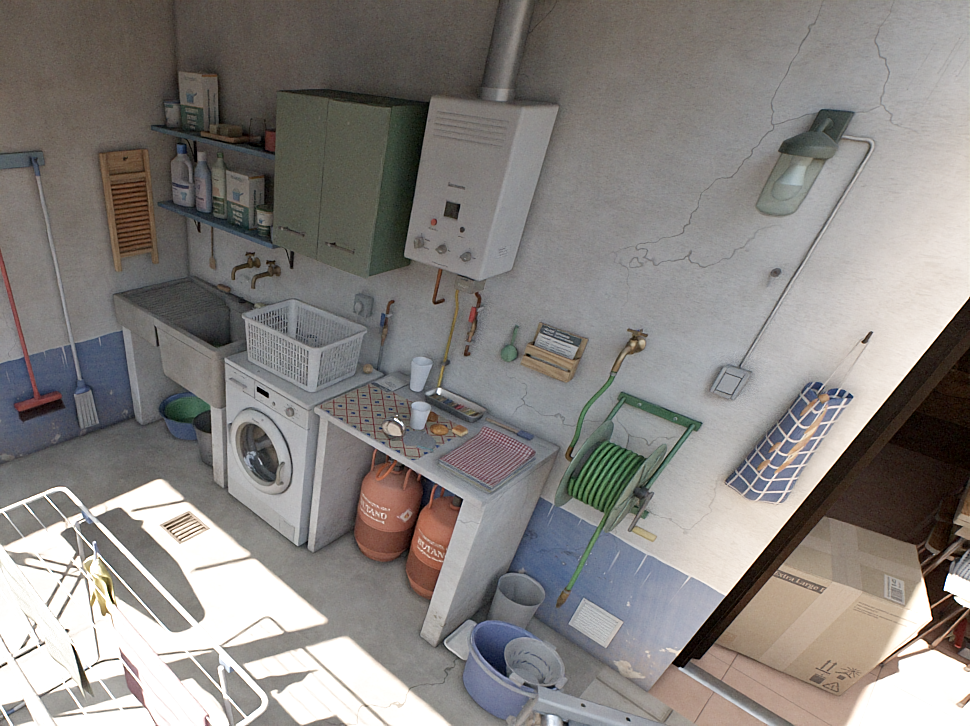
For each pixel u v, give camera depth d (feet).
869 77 4.380
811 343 5.253
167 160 10.624
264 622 8.734
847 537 8.068
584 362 6.838
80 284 10.740
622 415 6.761
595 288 6.418
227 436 10.192
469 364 8.017
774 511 6.010
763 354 5.546
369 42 7.195
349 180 7.182
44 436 11.868
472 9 6.194
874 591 7.272
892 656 8.374
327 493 9.196
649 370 6.350
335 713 7.618
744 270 5.396
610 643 8.159
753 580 7.138
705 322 5.788
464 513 6.992
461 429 7.612
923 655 8.703
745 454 5.996
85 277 10.735
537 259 6.757
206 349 9.425
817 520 6.672
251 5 8.268
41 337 10.768
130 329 11.140
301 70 8.093
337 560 9.805
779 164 4.934
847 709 7.940
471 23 6.257
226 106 9.429
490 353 7.708
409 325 8.504
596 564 7.815
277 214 8.334
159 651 8.267
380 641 8.540
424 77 6.868
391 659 8.303
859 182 4.635
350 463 9.191
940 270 4.507
